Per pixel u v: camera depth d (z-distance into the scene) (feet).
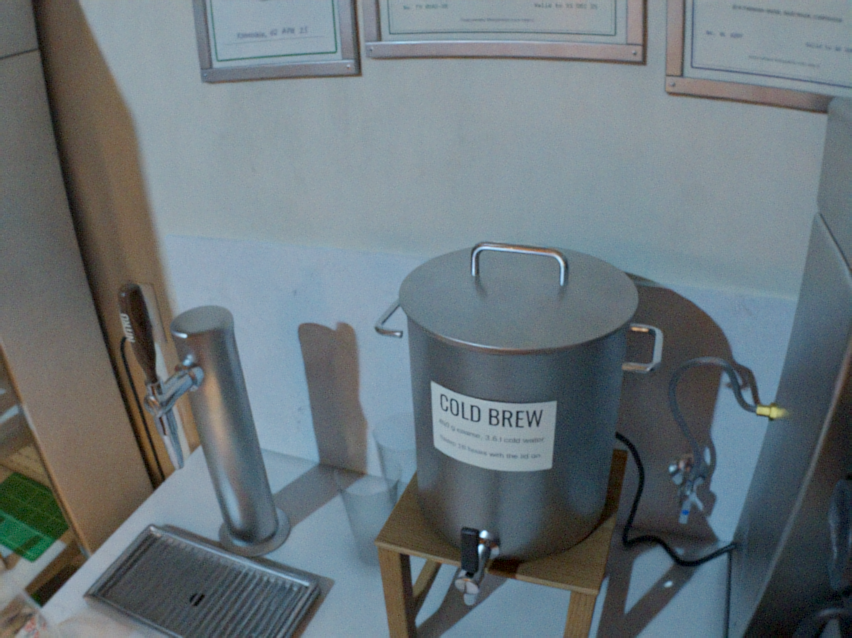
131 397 4.030
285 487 3.377
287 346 3.243
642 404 2.663
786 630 1.913
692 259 2.352
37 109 2.985
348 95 2.563
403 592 2.207
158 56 2.795
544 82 2.264
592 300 1.771
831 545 1.317
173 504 3.267
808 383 1.793
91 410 3.659
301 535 3.063
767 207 2.152
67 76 3.048
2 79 2.734
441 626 2.557
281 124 2.733
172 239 3.213
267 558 2.932
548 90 2.272
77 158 3.275
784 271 2.227
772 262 2.232
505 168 2.470
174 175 3.073
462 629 2.537
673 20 1.962
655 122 2.180
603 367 1.729
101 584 2.673
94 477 3.715
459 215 2.631
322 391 3.294
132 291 2.124
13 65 2.777
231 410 2.636
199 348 2.470
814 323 1.811
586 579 1.908
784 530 1.762
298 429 3.490
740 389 2.244
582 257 2.059
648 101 2.156
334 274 2.939
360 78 2.511
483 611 2.613
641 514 2.922
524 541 1.941
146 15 2.715
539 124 2.343
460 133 2.471
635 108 2.185
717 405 2.533
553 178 2.418
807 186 2.058
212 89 2.774
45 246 3.198
